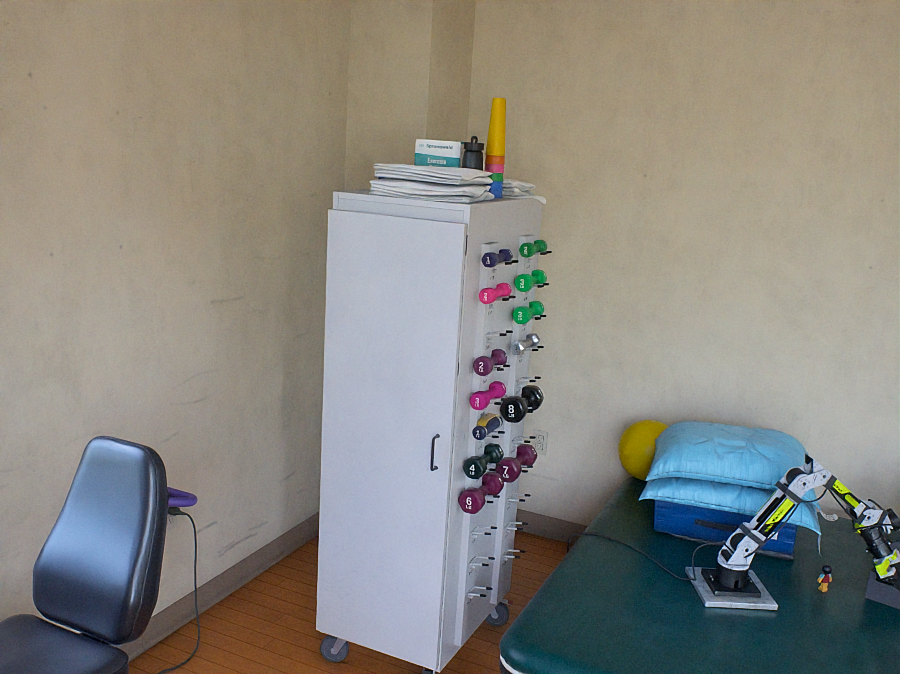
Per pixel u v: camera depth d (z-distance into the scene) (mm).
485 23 3811
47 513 2595
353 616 2893
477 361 2639
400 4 3524
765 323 3538
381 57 3602
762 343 3557
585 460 3981
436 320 2560
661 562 2848
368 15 3593
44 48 2348
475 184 2669
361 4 3597
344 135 3725
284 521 3760
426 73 3530
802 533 3134
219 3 2922
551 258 3876
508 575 3317
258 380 3437
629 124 3626
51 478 2588
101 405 2721
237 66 3049
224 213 3104
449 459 2628
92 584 2074
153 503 2081
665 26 3496
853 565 2915
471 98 3901
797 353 3506
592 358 3878
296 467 3781
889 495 3455
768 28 3339
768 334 3540
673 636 2422
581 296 3848
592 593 2628
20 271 2385
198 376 3111
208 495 3265
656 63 3536
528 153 3834
